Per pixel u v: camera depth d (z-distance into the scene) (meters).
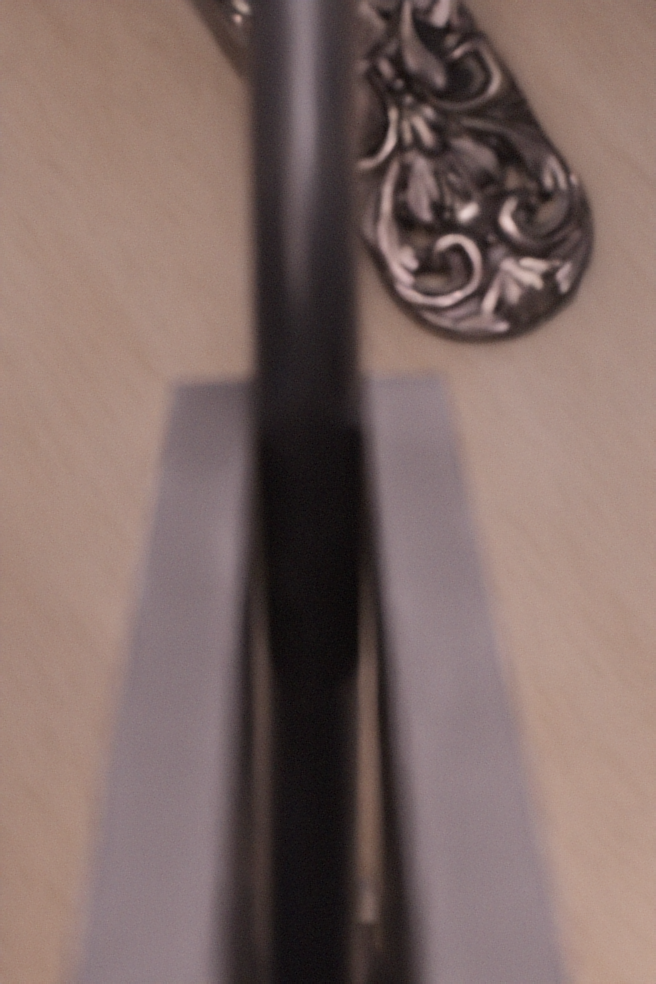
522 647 0.196
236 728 0.078
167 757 0.070
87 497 0.199
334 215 0.098
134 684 0.076
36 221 0.204
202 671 0.076
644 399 0.200
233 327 0.202
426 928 0.060
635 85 0.207
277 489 0.102
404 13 0.197
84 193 0.205
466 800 0.067
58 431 0.200
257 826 0.101
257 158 0.098
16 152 0.206
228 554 0.087
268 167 0.098
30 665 0.196
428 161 0.199
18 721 0.195
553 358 0.201
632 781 0.193
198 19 0.208
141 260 0.203
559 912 0.060
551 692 0.195
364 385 0.102
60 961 0.190
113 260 0.203
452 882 0.062
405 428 0.102
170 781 0.068
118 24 0.208
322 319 0.098
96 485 0.199
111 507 0.199
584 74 0.207
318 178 0.097
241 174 0.205
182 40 0.208
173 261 0.203
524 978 0.057
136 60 0.207
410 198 0.199
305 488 0.101
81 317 0.202
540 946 0.059
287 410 0.100
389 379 0.109
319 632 0.107
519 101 0.201
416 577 0.084
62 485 0.199
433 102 0.198
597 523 0.198
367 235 0.199
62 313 0.202
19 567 0.197
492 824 0.065
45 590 0.197
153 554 0.087
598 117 0.206
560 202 0.201
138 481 0.199
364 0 0.196
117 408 0.200
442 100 0.199
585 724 0.194
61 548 0.198
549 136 0.206
